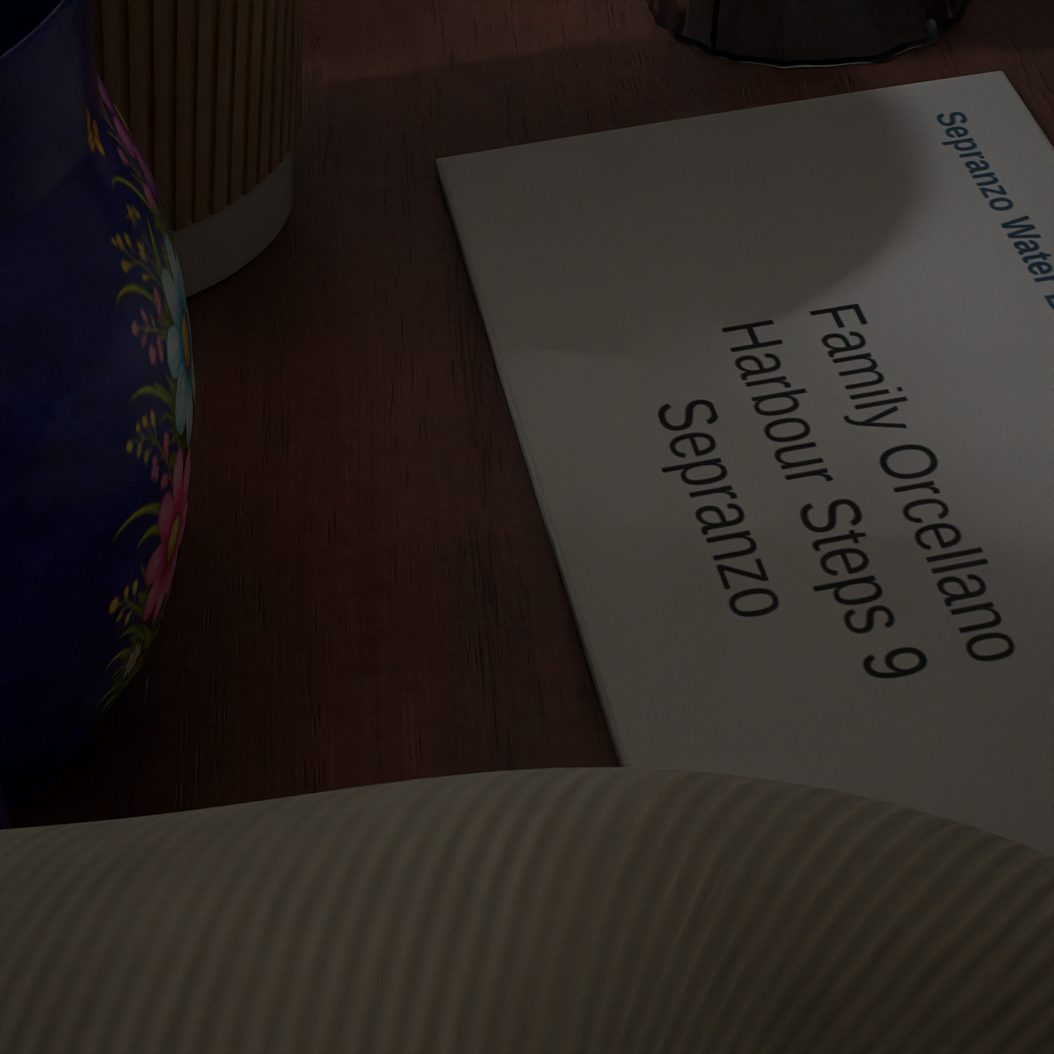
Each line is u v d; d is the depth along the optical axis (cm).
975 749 38.2
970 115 51.3
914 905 21.5
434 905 19.0
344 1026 18.0
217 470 45.1
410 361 47.0
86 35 33.6
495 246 49.0
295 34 48.3
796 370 45.4
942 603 40.7
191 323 48.5
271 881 19.7
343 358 47.3
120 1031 18.3
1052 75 52.9
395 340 47.5
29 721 36.7
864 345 45.8
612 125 52.5
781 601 41.0
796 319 46.5
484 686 40.6
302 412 46.1
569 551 42.3
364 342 47.6
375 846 19.9
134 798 39.3
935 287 47.0
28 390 33.6
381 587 42.5
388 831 20.2
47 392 33.8
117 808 39.1
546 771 22.0
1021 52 53.6
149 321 35.5
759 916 20.3
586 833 20.1
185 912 19.6
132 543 36.3
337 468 44.9
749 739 38.8
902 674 39.5
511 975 18.4
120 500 35.6
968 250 47.8
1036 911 22.1
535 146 51.5
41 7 37.0
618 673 40.1
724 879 20.3
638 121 52.6
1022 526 41.9
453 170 51.1
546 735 39.6
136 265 35.2
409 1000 18.1
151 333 35.6
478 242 49.1
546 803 20.6
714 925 19.9
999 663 39.6
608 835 20.1
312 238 50.3
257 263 49.8
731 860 20.5
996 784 37.7
